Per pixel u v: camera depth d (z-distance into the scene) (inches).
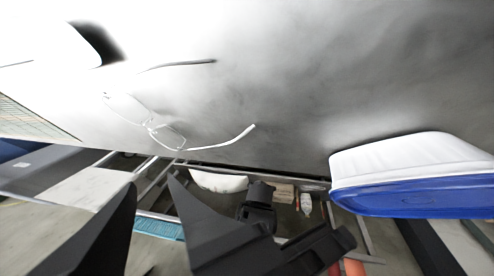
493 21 3.48
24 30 5.26
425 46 4.06
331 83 5.33
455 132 6.02
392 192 4.90
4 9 5.31
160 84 6.77
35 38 5.49
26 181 41.90
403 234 44.48
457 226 46.48
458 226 46.47
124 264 2.92
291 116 6.89
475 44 3.85
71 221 52.11
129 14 4.73
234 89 6.27
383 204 6.40
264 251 2.01
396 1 3.50
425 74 4.59
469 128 5.77
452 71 4.40
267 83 5.78
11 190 39.24
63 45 5.56
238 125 8.07
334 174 7.26
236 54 5.12
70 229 49.86
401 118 5.95
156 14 4.59
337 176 6.98
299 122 7.10
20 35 5.43
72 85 7.89
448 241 43.28
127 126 10.24
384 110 5.81
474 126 5.67
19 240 47.58
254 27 4.41
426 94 5.05
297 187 48.53
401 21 3.76
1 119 12.88
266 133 8.19
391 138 6.68
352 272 27.56
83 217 53.16
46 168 45.46
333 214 50.92
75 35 5.08
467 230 45.46
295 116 6.85
